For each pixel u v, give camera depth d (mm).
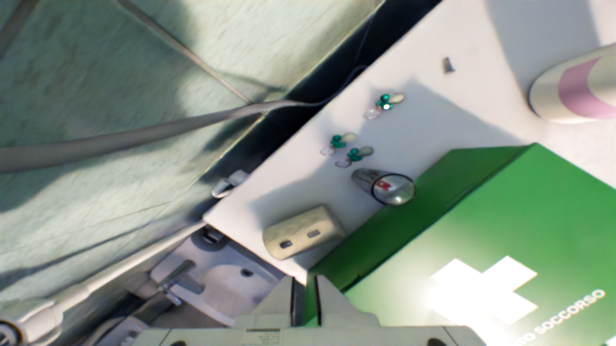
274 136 393
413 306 150
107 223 195
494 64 193
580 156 199
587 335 143
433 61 197
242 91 171
